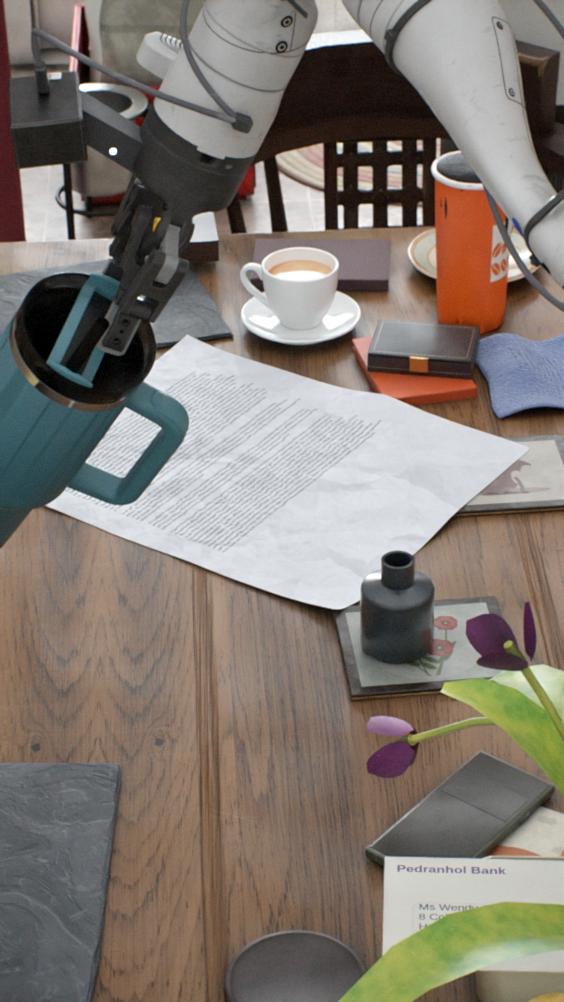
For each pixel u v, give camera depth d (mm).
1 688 1898
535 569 2031
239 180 1496
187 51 1434
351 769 1801
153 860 1714
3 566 2049
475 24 1310
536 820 1743
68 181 4181
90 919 1654
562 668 1908
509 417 2256
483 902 1570
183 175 1473
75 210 4218
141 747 1828
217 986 1602
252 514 2112
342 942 1620
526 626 1288
